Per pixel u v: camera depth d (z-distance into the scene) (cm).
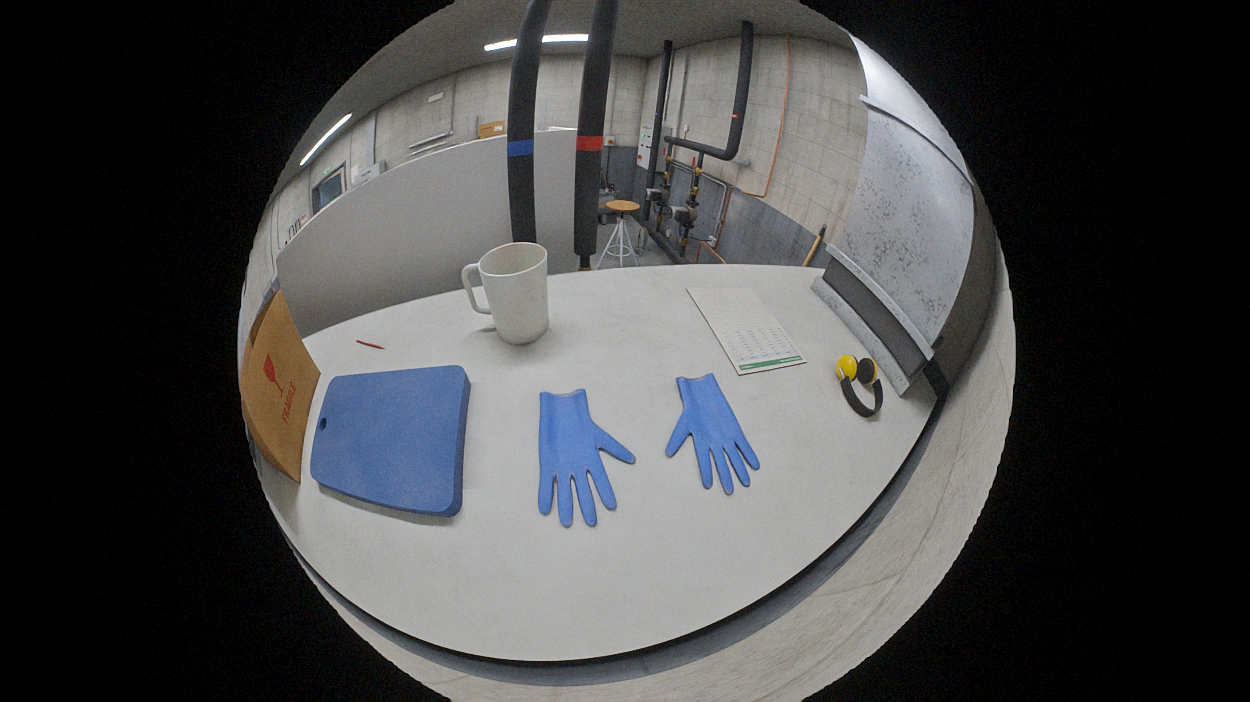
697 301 72.9
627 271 80.7
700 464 41.8
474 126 251.4
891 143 31.8
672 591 28.0
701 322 67.6
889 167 39.0
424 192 60.2
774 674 6.0
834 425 48.8
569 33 125.6
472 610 21.2
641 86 273.5
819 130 96.6
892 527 21.2
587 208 70.4
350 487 25.0
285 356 23.3
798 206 140.5
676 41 145.0
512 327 53.6
